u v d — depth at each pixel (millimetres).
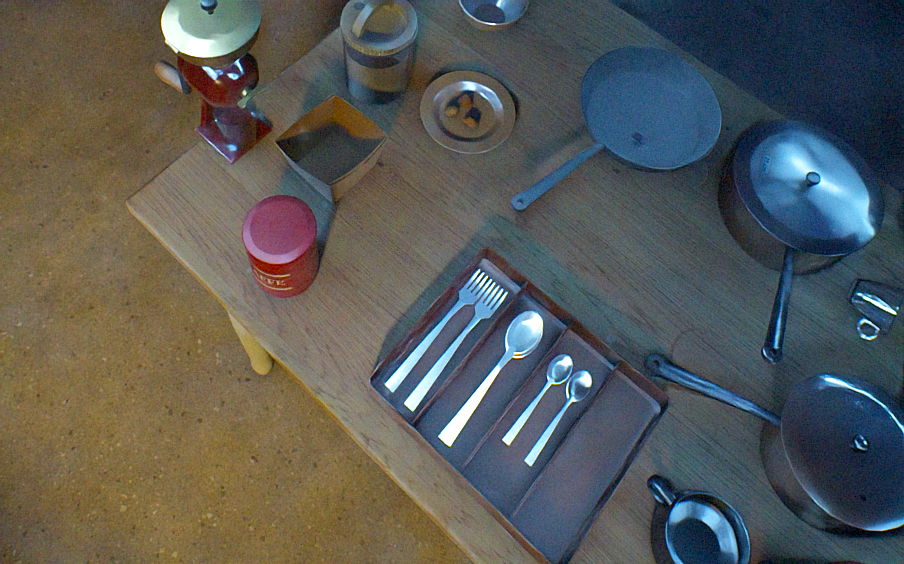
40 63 2247
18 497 1638
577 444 1048
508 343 1098
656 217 1247
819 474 964
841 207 1168
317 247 1138
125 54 2280
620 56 1379
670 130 1336
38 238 1955
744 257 1217
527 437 1050
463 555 1622
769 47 2427
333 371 1088
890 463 975
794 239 1137
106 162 2082
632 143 1317
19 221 1977
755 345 1140
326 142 1290
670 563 942
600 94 1370
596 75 1368
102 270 1918
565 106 1357
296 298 1142
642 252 1212
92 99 2189
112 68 2251
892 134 2270
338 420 1057
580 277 1184
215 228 1196
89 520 1622
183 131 2148
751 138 1231
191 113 2181
